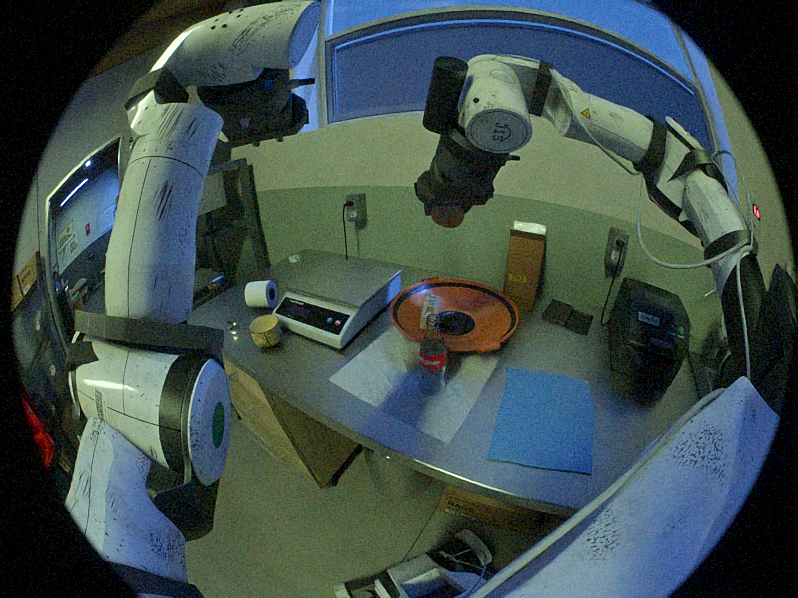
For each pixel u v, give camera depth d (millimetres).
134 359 100
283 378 604
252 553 791
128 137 1047
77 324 74
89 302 3239
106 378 82
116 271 93
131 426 83
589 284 781
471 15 592
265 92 170
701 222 151
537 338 690
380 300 798
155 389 97
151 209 100
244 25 79
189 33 57
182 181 112
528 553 54
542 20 478
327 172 1062
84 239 3212
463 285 848
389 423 503
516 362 622
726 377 92
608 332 684
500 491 371
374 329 756
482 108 202
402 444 463
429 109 262
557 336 690
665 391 463
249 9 71
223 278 1371
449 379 591
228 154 1311
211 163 1435
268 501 1070
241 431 1428
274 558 799
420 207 953
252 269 1698
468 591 263
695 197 156
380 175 962
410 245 1049
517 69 218
